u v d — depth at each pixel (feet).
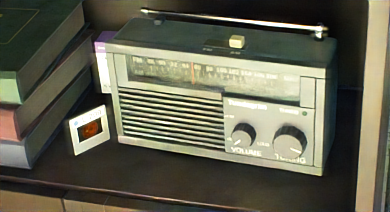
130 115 2.918
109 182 2.818
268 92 2.675
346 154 2.871
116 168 2.889
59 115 3.155
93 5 3.404
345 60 3.196
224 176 2.804
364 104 2.271
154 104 2.842
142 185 2.790
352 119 3.070
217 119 2.775
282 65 2.551
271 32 2.750
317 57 2.570
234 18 2.749
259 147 2.772
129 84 2.828
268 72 2.630
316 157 2.706
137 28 2.849
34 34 2.983
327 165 2.821
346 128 3.019
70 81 3.182
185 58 2.675
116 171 2.873
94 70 3.558
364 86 2.238
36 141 2.973
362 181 2.428
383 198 3.661
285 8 3.144
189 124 2.838
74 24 3.222
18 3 3.254
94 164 2.920
